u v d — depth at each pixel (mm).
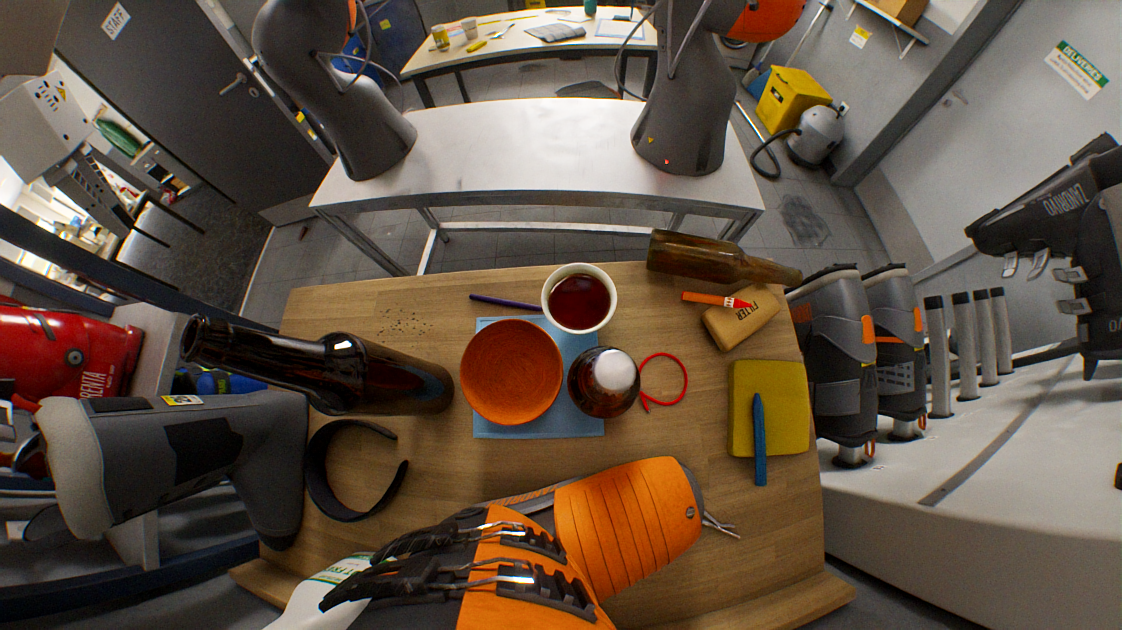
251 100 670
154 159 1211
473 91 2004
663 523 196
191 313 212
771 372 320
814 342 414
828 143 1370
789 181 1595
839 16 1074
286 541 209
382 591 71
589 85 1213
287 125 855
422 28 1740
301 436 275
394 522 261
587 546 165
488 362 328
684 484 225
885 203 1341
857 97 1204
